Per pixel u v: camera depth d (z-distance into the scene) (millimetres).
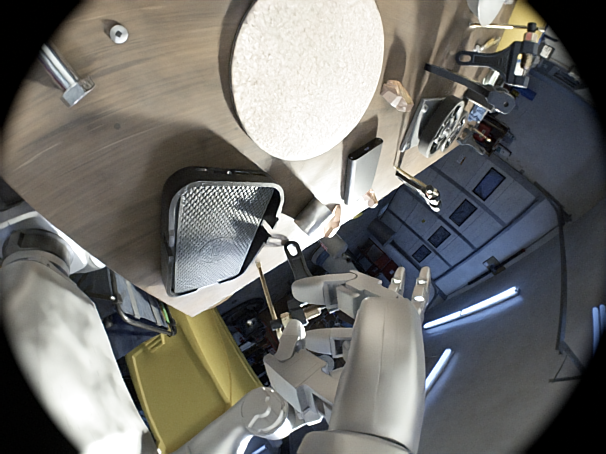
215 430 178
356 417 56
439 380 1978
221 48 81
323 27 98
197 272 179
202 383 1063
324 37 105
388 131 256
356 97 166
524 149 1833
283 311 3887
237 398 1046
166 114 88
